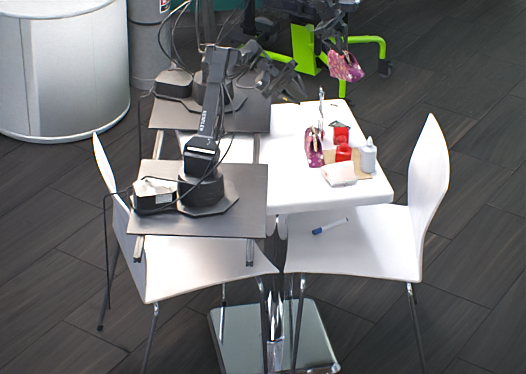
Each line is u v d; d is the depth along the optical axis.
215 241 3.884
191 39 6.108
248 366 4.023
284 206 3.525
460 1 6.595
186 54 5.968
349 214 4.034
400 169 5.135
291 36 6.171
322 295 4.399
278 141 3.808
